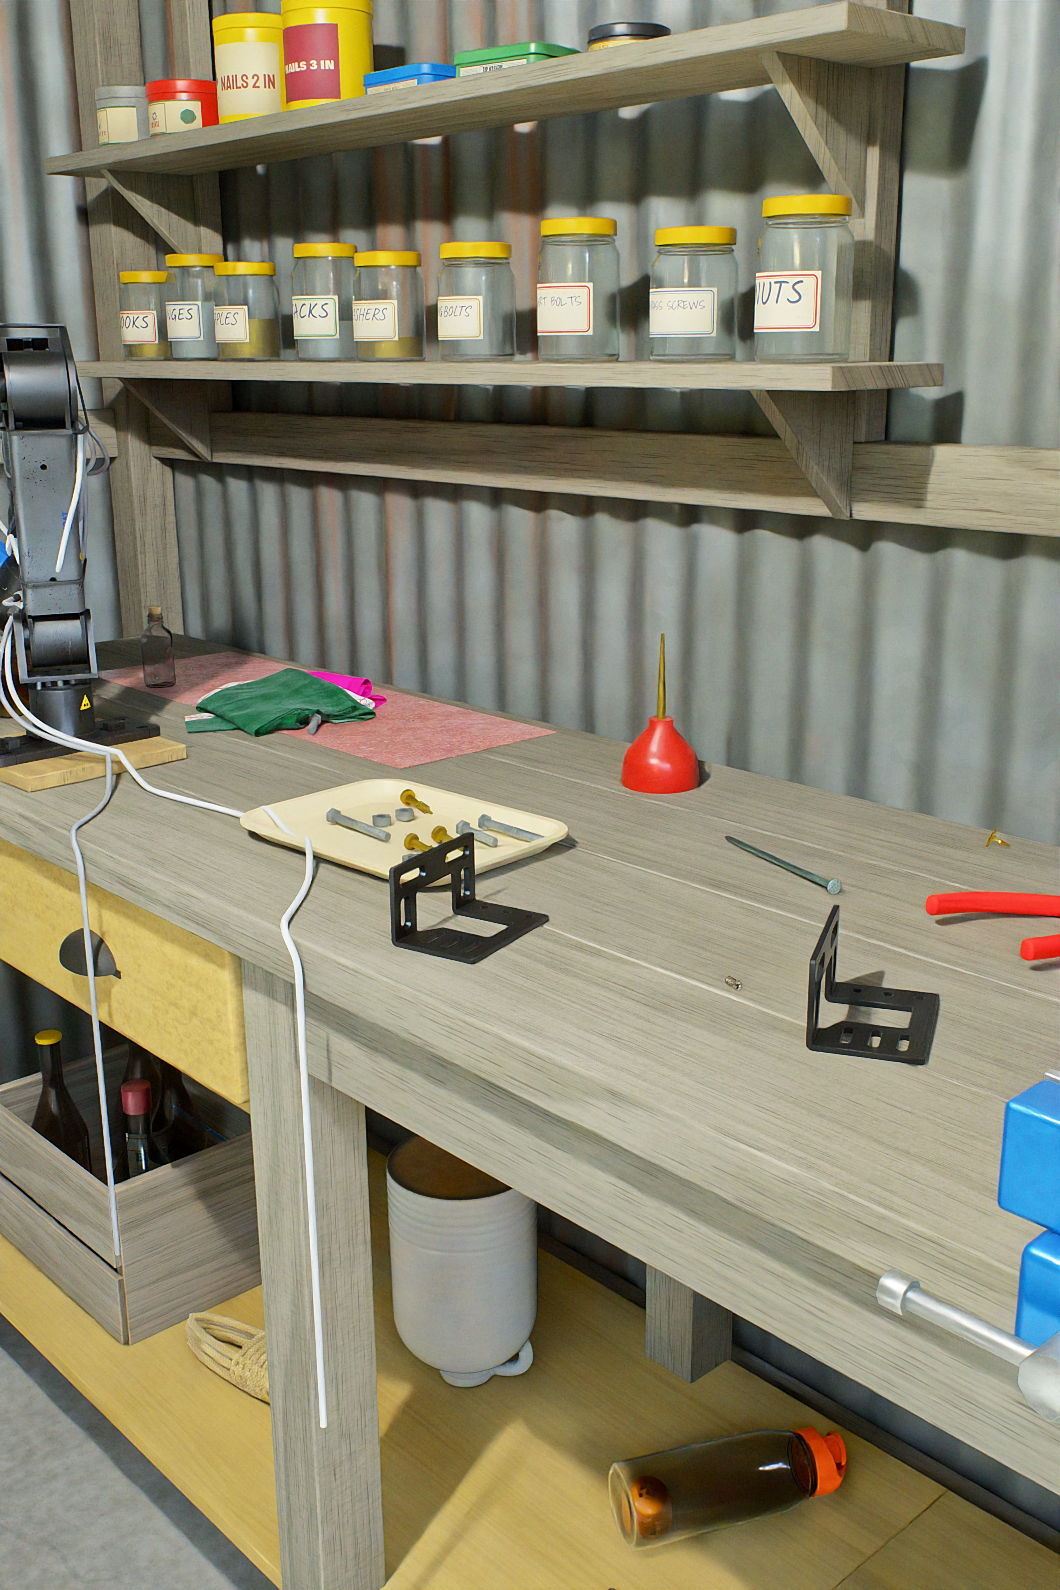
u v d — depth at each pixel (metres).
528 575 1.848
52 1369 2.090
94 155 1.972
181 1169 1.781
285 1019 1.230
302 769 1.601
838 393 1.383
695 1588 1.430
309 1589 1.400
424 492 1.940
